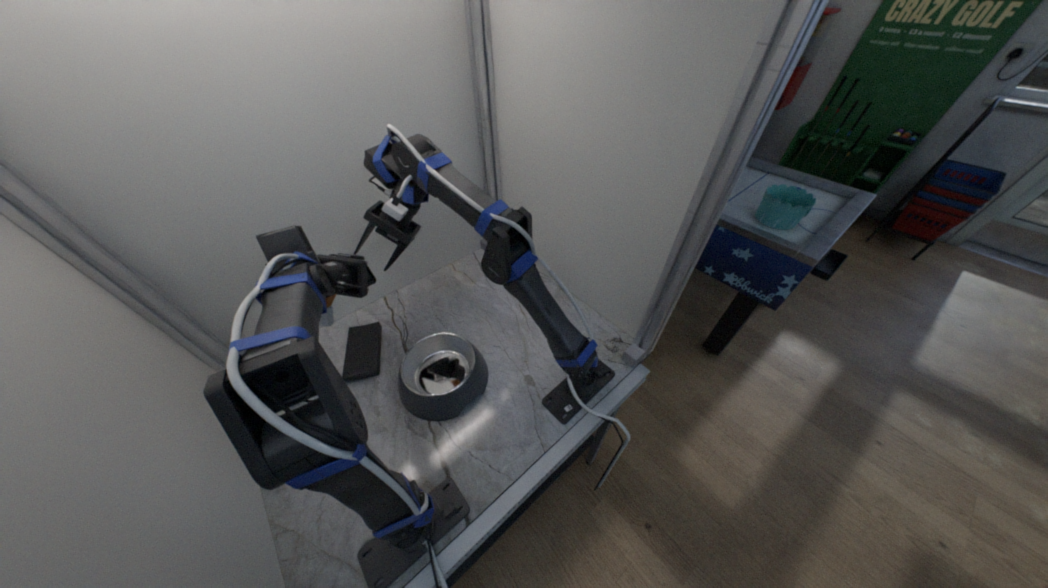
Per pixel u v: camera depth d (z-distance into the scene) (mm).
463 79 781
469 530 579
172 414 520
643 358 811
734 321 1654
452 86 773
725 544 1280
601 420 728
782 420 1616
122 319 545
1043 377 1759
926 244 2565
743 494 1397
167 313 622
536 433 693
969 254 2473
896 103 2429
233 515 514
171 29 472
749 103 413
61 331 419
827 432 1573
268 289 418
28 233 465
